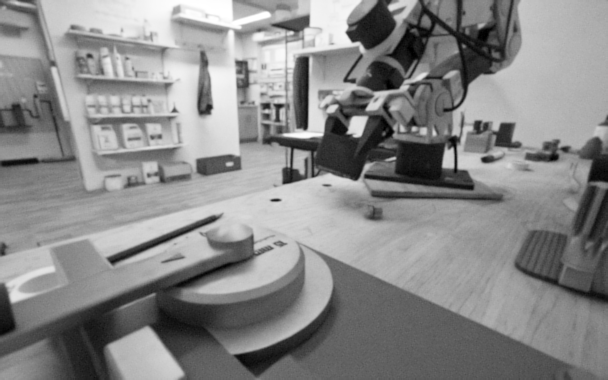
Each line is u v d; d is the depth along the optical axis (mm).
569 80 1329
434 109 480
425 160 514
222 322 169
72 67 2976
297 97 2690
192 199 3060
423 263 282
